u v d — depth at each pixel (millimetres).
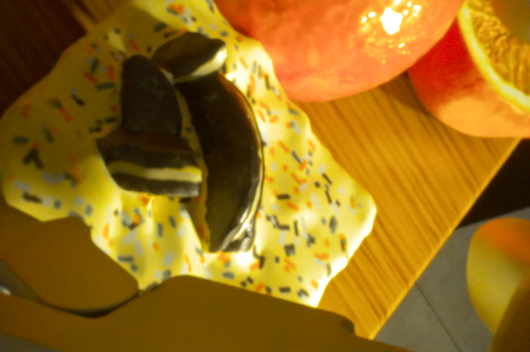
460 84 340
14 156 221
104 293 130
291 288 257
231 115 242
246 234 248
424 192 358
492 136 365
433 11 272
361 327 327
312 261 264
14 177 220
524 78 354
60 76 234
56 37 284
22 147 222
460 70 337
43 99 228
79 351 118
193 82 247
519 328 96
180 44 248
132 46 246
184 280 134
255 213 247
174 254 236
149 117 236
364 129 348
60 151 225
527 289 101
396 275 341
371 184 344
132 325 124
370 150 347
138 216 233
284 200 263
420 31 274
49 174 223
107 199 228
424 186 359
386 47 272
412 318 1645
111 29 244
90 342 120
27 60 277
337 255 270
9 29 276
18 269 136
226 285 133
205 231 245
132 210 232
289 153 269
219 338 122
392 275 340
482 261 234
